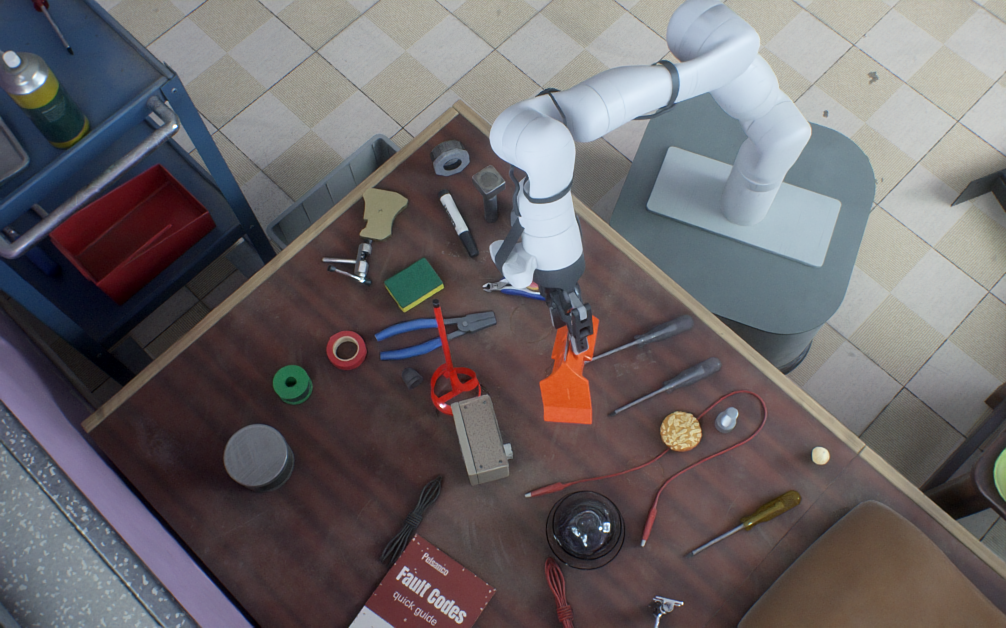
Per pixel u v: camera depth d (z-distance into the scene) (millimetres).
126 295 1953
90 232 1985
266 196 2382
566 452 1637
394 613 1544
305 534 1595
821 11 2551
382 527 1598
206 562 1581
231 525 1600
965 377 2216
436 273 1747
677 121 2101
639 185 2050
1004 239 2330
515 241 1313
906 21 2539
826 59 2502
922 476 2142
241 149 2426
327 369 1689
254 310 1726
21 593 1074
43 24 1619
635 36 2530
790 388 1670
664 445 1640
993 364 2226
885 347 2242
